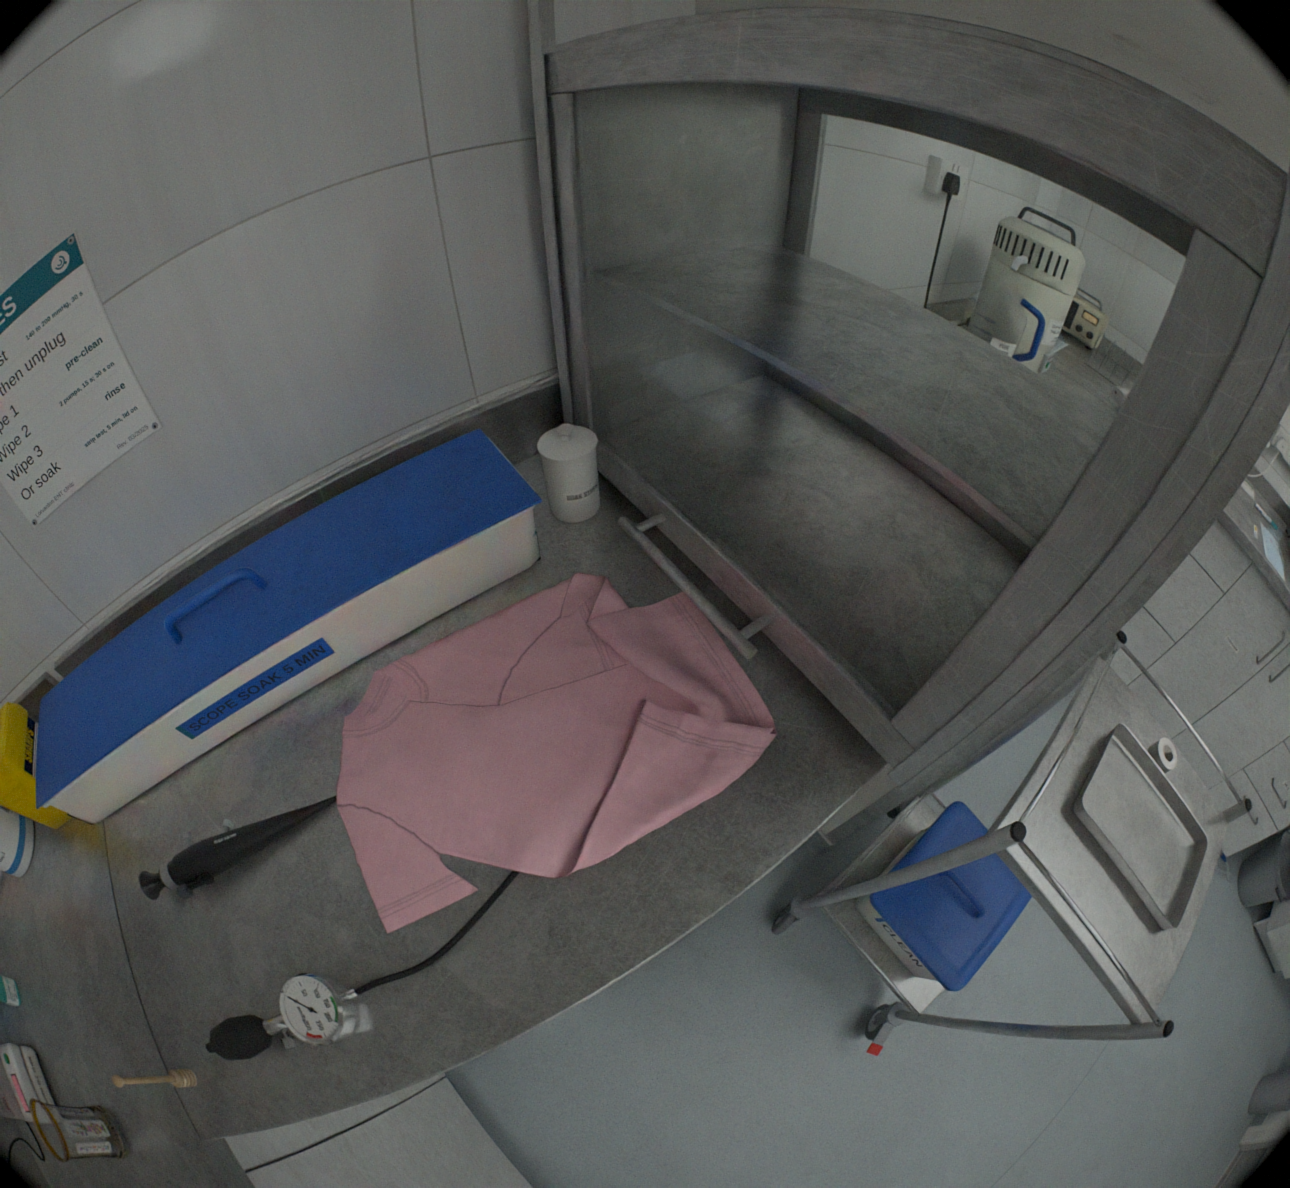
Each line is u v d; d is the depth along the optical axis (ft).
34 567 0.987
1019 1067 2.360
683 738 1.441
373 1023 0.952
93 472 1.033
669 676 1.517
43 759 0.971
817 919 3.531
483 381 1.890
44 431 0.806
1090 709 1.610
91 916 0.917
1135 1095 1.580
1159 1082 1.519
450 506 1.615
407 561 1.476
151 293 0.863
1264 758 2.222
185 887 1.013
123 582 1.339
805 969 3.287
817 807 1.335
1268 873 2.074
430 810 1.330
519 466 2.220
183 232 0.812
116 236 0.652
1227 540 2.373
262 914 1.093
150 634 1.315
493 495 1.640
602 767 1.399
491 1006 1.018
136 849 1.129
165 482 1.277
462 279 1.531
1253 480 2.649
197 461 1.328
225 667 1.247
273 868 1.186
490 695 1.541
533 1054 2.909
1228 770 2.704
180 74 0.416
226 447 1.379
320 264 1.189
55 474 0.913
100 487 1.087
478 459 1.760
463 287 1.556
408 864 1.232
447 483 1.687
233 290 1.056
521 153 1.278
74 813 1.025
